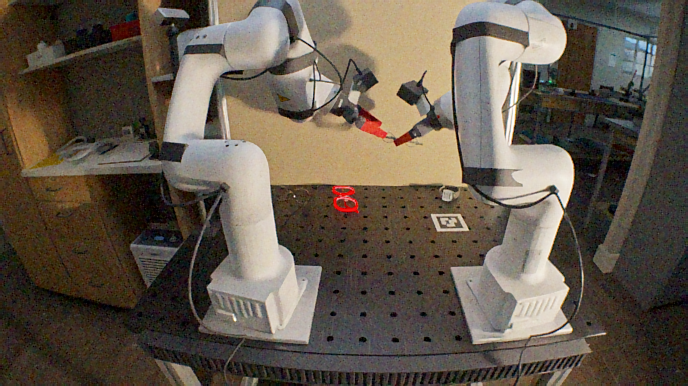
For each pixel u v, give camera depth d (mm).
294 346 454
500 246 534
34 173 1035
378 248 686
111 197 1221
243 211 419
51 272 1347
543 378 532
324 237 727
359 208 848
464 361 420
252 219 430
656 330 1188
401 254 664
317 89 659
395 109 871
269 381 1192
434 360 427
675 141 1154
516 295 421
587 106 2858
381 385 432
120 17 1150
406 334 473
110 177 1213
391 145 918
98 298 1390
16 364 1007
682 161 1114
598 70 5053
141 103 1342
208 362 443
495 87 344
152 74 888
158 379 1134
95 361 1151
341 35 788
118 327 1368
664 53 1105
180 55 863
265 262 469
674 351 1042
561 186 376
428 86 836
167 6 906
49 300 1455
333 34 788
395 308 526
